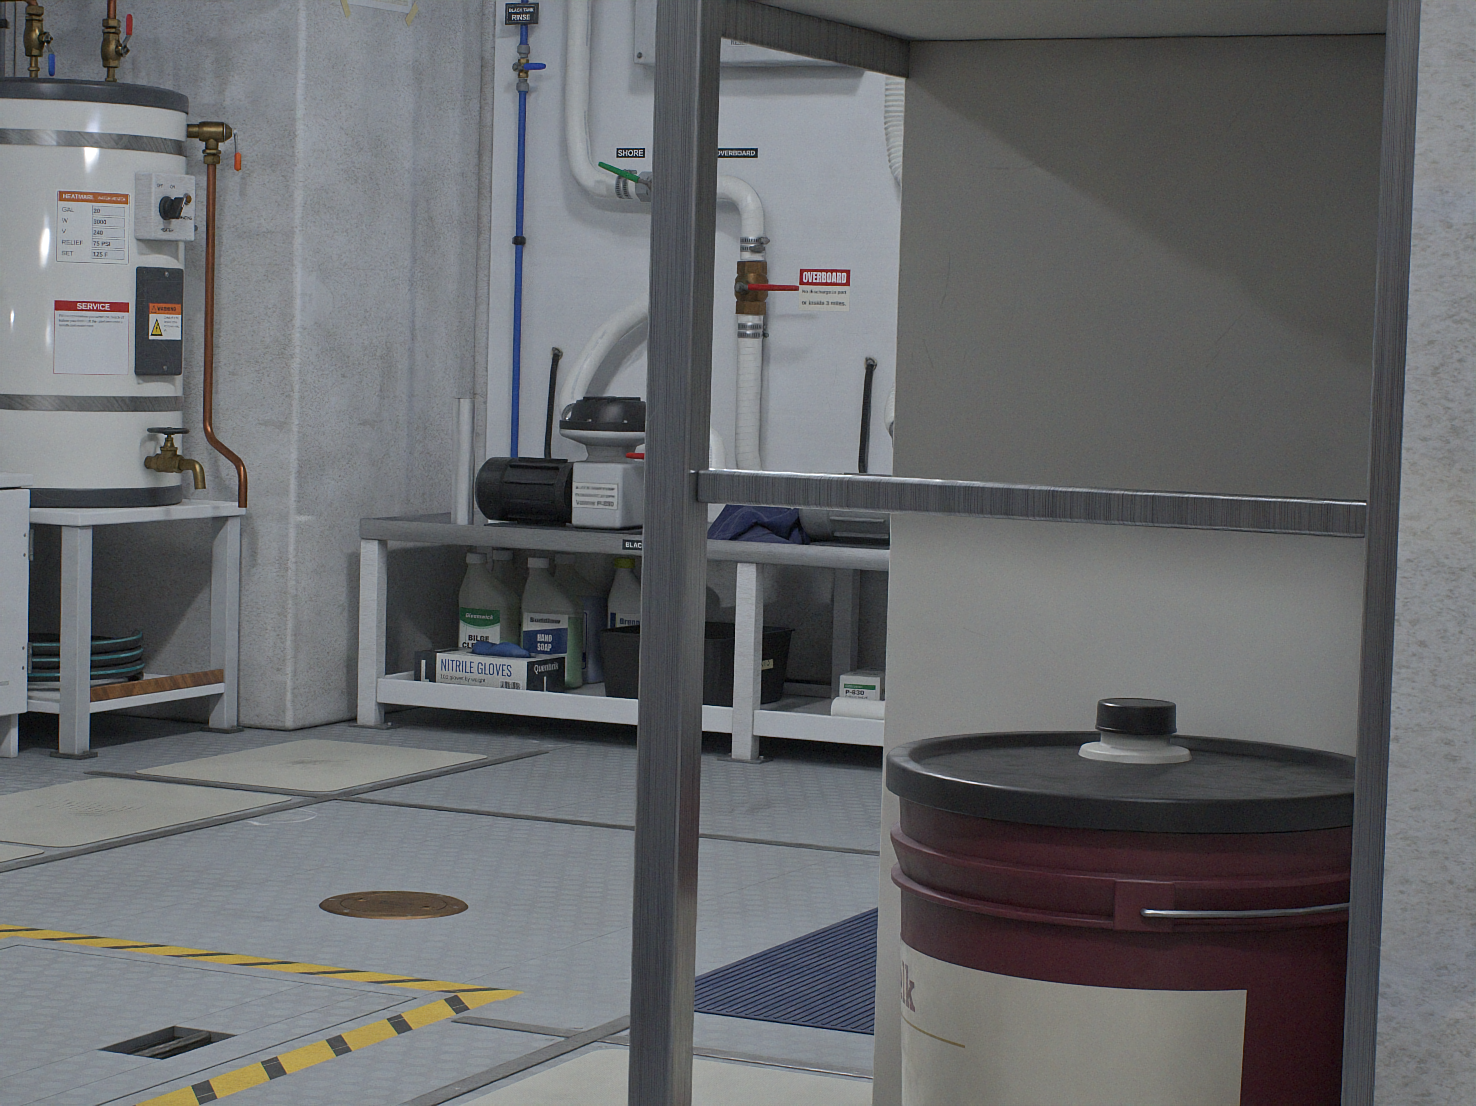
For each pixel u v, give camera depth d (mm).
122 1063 3053
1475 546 1580
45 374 5190
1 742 5145
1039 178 2127
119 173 5221
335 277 5612
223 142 5558
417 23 5812
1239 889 1794
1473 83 1568
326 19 5540
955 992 1859
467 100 5989
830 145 5714
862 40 2090
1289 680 2071
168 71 5600
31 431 5194
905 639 2187
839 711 5350
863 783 5123
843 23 2059
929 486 1784
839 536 5435
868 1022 3317
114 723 5616
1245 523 1707
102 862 4178
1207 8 1907
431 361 5924
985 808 1820
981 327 2151
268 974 3489
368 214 5699
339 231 5616
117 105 5210
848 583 5691
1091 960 1805
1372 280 2034
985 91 2141
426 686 5610
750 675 5329
